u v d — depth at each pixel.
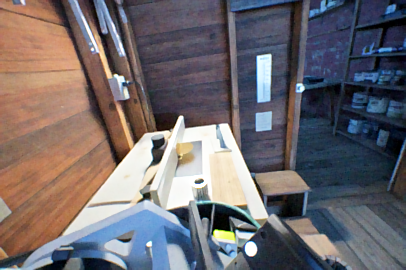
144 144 0.932
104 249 0.082
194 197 0.505
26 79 0.489
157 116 1.224
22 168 0.451
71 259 0.068
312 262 0.069
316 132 2.686
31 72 0.515
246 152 1.324
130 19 0.998
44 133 0.523
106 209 0.508
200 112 1.208
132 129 1.128
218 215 0.307
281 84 1.128
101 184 0.762
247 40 1.033
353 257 1.058
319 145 2.318
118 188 0.596
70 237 0.077
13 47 0.464
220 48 1.052
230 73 1.059
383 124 2.144
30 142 0.479
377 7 2.049
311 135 2.617
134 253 0.088
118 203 0.525
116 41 0.619
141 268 0.093
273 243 0.075
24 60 0.489
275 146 1.301
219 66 1.091
